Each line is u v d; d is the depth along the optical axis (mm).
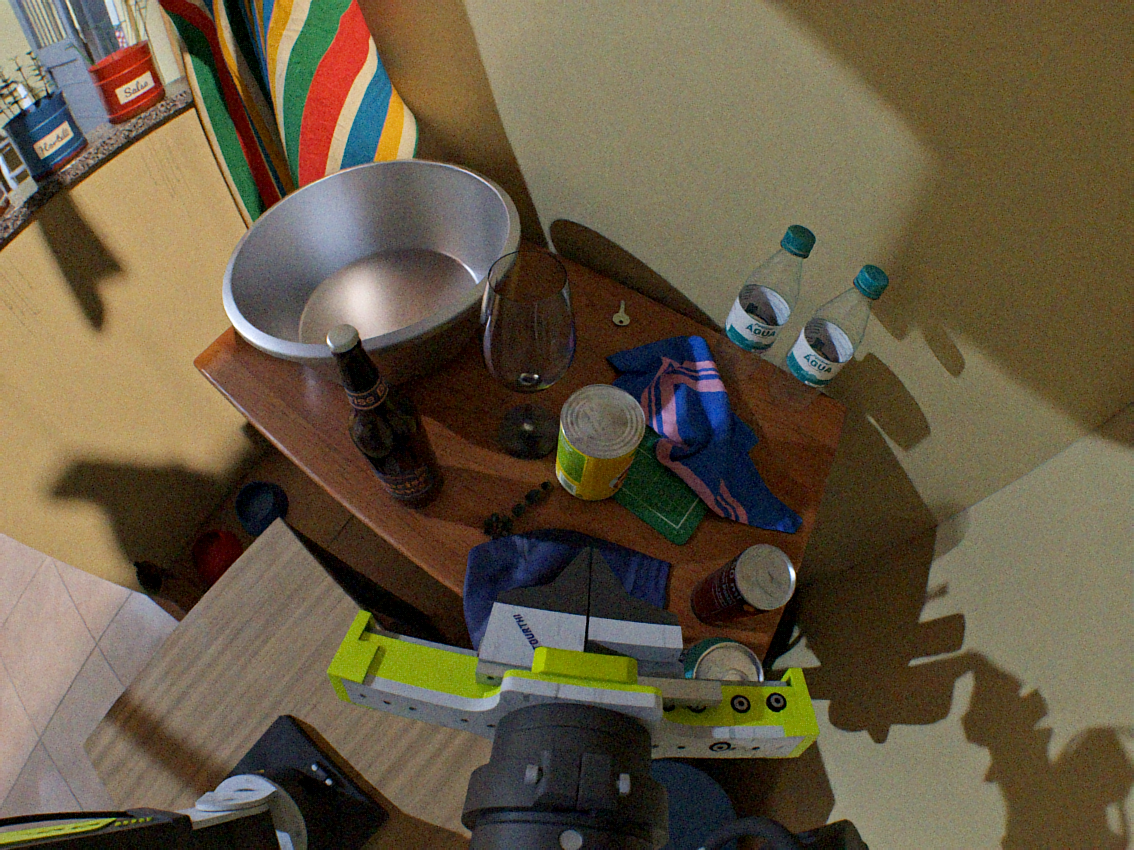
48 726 641
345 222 583
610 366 575
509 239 487
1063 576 363
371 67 517
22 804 471
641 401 542
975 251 379
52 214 431
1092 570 322
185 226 712
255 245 474
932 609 582
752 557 347
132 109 478
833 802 503
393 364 462
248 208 816
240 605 397
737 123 430
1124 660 228
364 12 508
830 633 846
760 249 532
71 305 540
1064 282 332
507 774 109
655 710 134
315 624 403
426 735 367
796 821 541
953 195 356
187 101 558
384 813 313
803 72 354
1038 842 196
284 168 744
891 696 552
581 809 97
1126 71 169
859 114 356
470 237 606
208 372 501
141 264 655
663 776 639
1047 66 217
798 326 584
